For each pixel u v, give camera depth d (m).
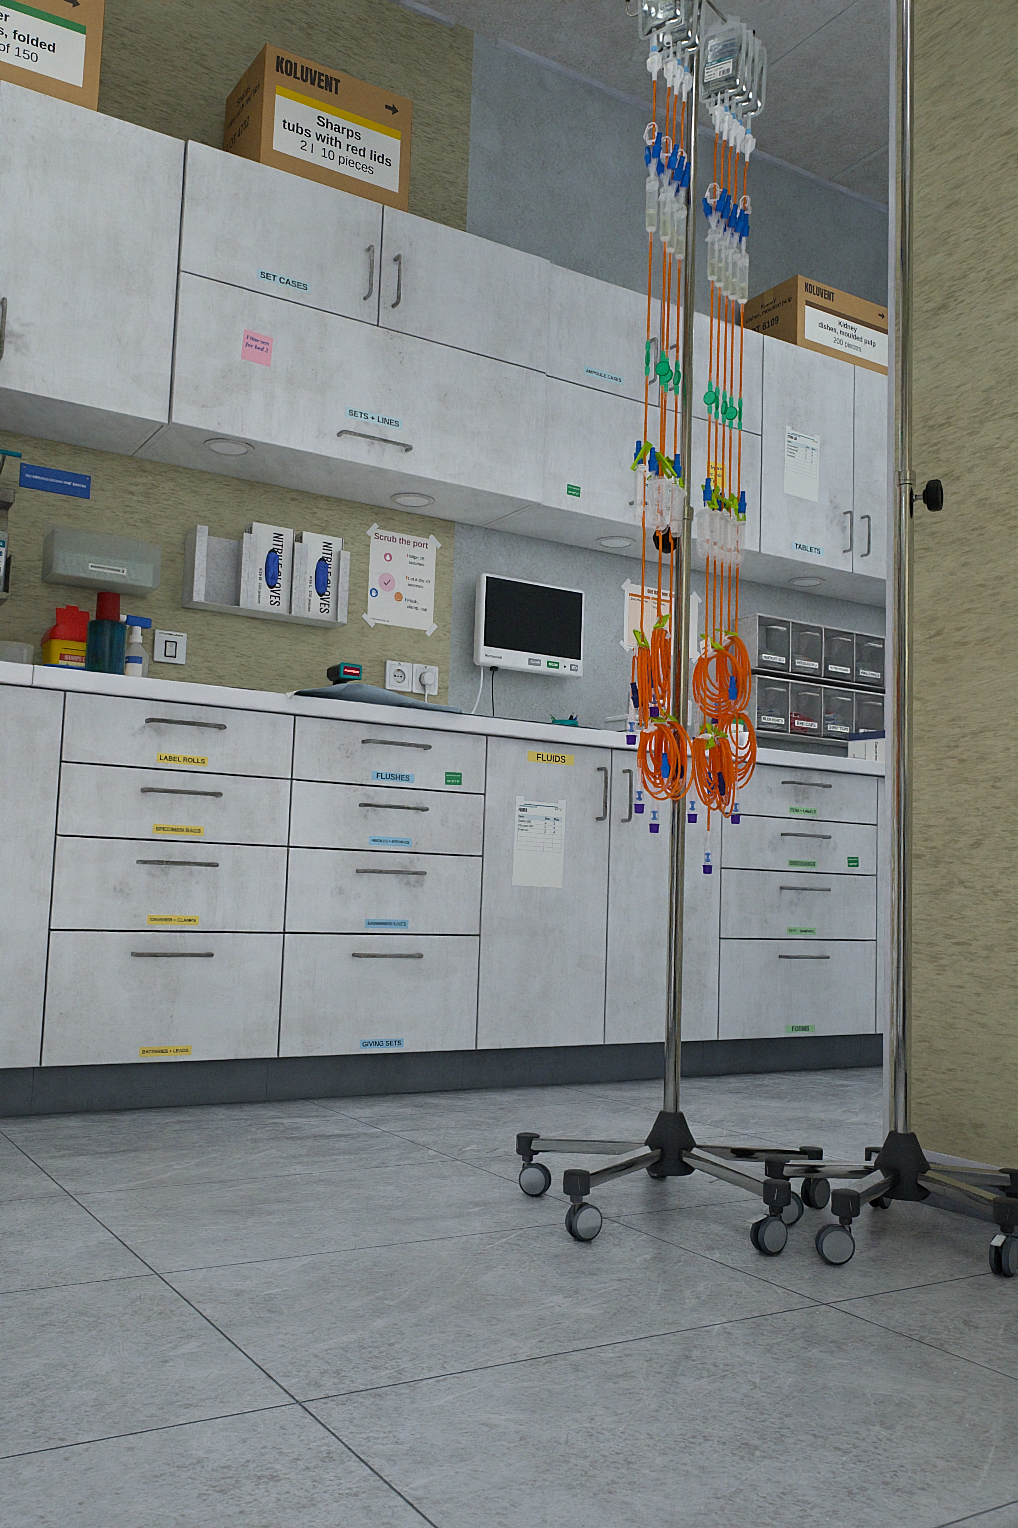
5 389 2.892
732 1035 3.530
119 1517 0.986
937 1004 2.129
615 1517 1.012
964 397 2.179
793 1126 2.795
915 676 2.222
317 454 3.258
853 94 4.249
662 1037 3.405
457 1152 2.399
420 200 3.861
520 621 3.830
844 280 4.791
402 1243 1.772
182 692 2.765
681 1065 3.507
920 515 2.240
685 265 2.131
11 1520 0.976
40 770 2.627
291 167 3.305
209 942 2.787
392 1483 1.057
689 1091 3.250
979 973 2.064
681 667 2.061
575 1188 1.805
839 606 4.671
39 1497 1.013
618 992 3.340
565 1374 1.310
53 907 2.624
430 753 3.098
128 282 3.042
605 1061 3.378
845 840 3.799
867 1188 1.776
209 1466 1.077
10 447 3.201
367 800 3.003
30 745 2.620
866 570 4.278
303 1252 1.713
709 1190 2.156
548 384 3.654
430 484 3.501
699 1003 3.477
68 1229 1.786
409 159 3.492
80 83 3.036
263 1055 2.834
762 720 4.275
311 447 3.245
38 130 2.955
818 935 3.719
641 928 3.392
